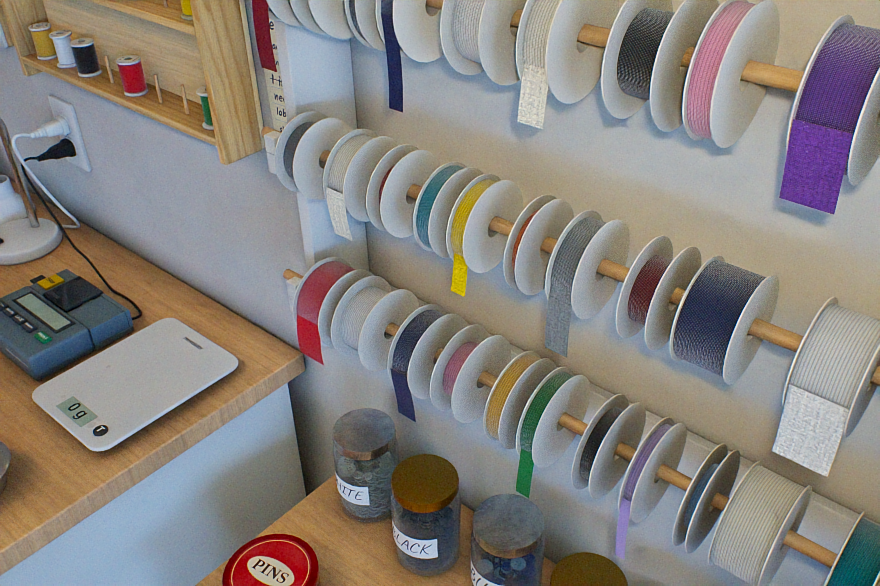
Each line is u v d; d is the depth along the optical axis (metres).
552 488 0.951
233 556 0.973
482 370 0.791
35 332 1.159
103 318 1.189
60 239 1.435
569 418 0.739
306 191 0.800
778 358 0.677
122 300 1.294
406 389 0.817
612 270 0.627
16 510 0.959
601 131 0.691
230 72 0.937
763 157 0.609
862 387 0.508
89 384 1.108
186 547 1.156
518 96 0.731
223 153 0.971
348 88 0.858
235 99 0.955
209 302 1.285
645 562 0.902
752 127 0.604
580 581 0.837
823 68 0.439
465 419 0.800
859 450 0.666
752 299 0.547
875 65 0.427
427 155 0.740
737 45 0.471
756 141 0.607
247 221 1.127
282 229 1.079
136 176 1.284
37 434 1.059
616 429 0.695
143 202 1.308
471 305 0.900
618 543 0.709
